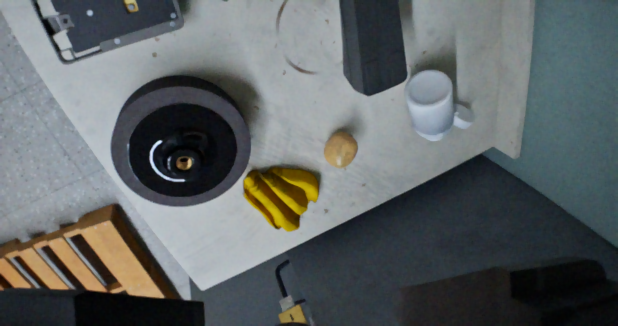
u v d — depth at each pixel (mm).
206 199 394
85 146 1204
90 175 1264
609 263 411
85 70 318
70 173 1231
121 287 1462
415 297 118
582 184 455
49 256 1363
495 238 507
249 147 380
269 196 440
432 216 578
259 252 523
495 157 631
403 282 496
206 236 472
